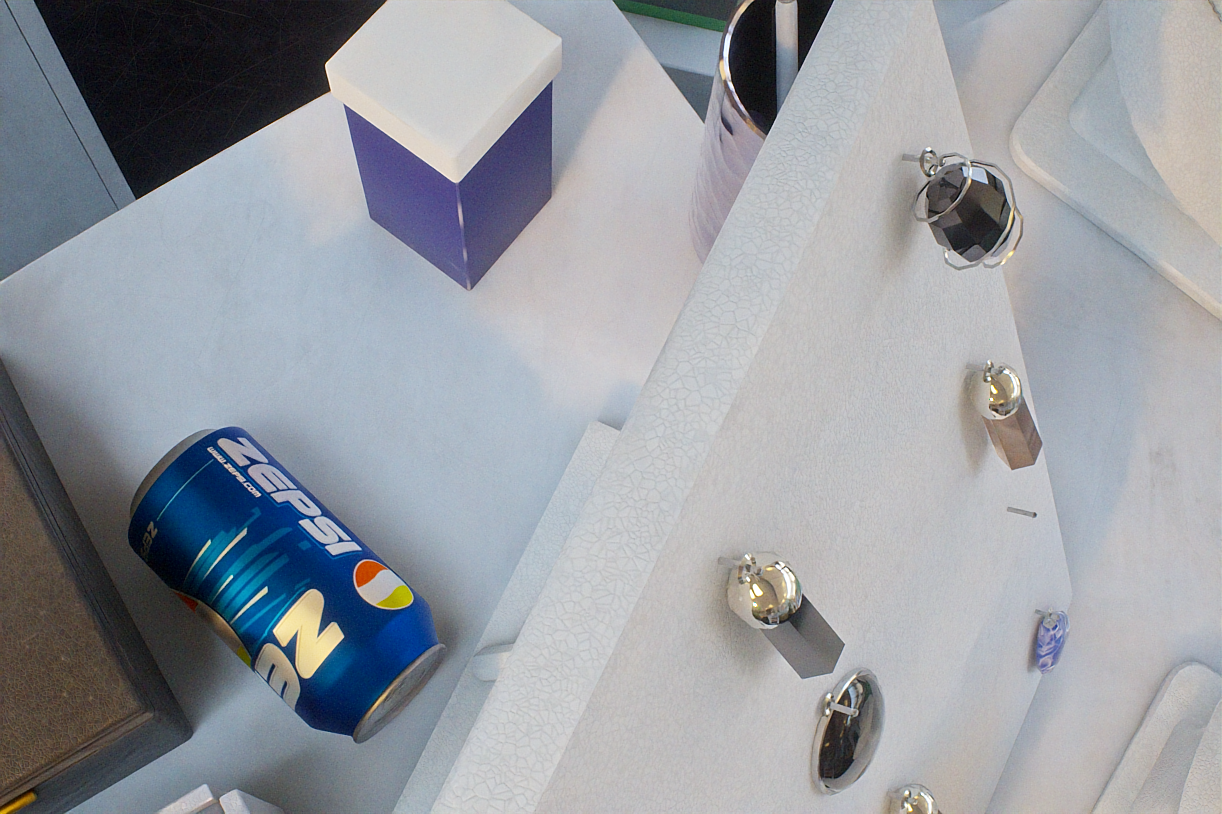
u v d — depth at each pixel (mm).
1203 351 652
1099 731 603
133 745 551
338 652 545
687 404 288
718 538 299
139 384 638
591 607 277
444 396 639
